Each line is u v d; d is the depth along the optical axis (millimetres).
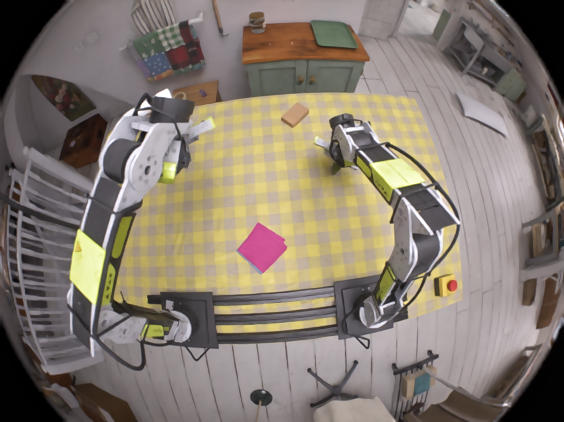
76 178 1413
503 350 1163
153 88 1312
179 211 726
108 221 201
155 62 962
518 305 1290
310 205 724
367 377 1297
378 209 717
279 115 807
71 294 187
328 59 924
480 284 1414
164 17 719
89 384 1118
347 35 936
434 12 2679
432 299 639
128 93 1271
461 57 1864
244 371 1334
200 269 681
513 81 1457
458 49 1965
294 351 1370
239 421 1211
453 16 1349
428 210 262
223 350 1374
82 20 379
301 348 1375
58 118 1457
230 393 1284
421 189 279
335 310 619
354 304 594
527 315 1208
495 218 1553
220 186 744
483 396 948
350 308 598
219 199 734
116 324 221
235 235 705
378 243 691
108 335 207
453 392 798
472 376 1161
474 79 2037
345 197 729
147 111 290
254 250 685
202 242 701
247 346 1382
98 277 188
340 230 704
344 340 1382
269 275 675
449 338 1323
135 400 1201
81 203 1997
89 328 182
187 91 1361
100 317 191
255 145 778
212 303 622
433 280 655
